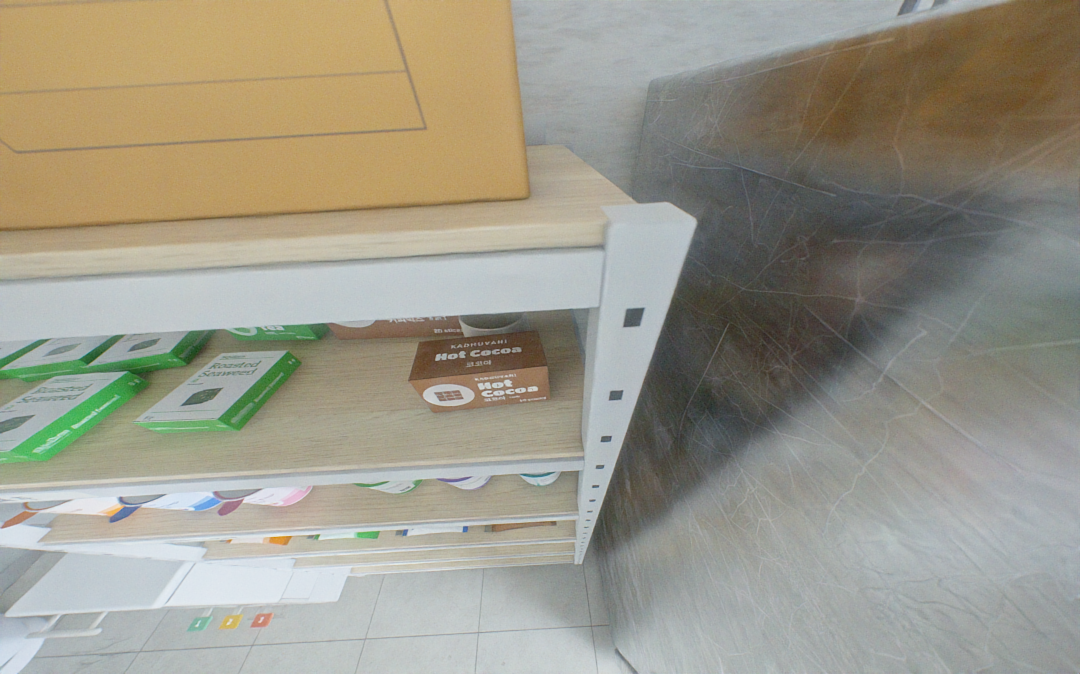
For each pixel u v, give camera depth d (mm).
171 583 717
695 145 227
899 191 105
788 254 153
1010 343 83
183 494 476
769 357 174
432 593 1242
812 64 131
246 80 104
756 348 184
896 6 305
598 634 1122
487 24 97
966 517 96
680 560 344
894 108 104
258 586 916
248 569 892
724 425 227
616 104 356
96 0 89
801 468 159
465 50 101
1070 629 78
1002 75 80
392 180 131
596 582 1246
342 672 1075
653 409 382
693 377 268
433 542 726
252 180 128
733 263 197
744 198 181
